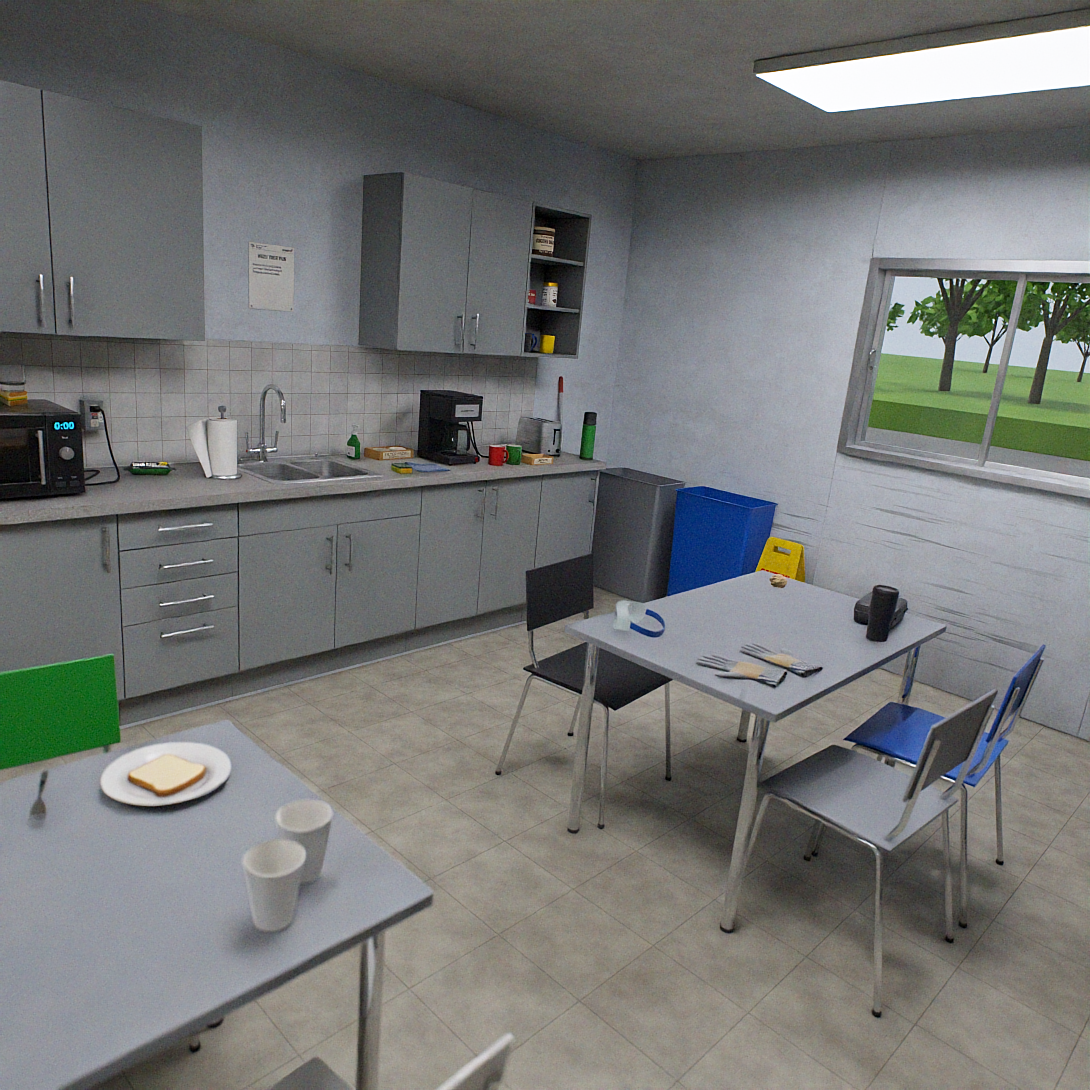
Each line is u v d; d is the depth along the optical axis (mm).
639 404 5459
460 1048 1963
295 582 3539
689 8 2703
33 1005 1101
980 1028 2162
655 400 5366
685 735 3586
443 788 3022
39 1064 1020
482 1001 2103
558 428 4683
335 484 3516
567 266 4733
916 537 4322
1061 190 3696
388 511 3792
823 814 2244
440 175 4234
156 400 3514
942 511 4217
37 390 3195
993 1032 2153
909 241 4167
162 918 1273
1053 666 3952
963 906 2531
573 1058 1964
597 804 3011
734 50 3062
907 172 4134
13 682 1864
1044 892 2744
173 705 3354
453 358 4563
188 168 3081
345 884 1384
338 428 4163
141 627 3118
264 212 3651
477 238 4082
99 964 1177
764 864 2755
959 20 2600
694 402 5162
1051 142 3700
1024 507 3954
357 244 4002
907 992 2261
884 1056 2049
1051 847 3003
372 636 3902
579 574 3193
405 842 2698
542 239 4505
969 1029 2156
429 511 3961
